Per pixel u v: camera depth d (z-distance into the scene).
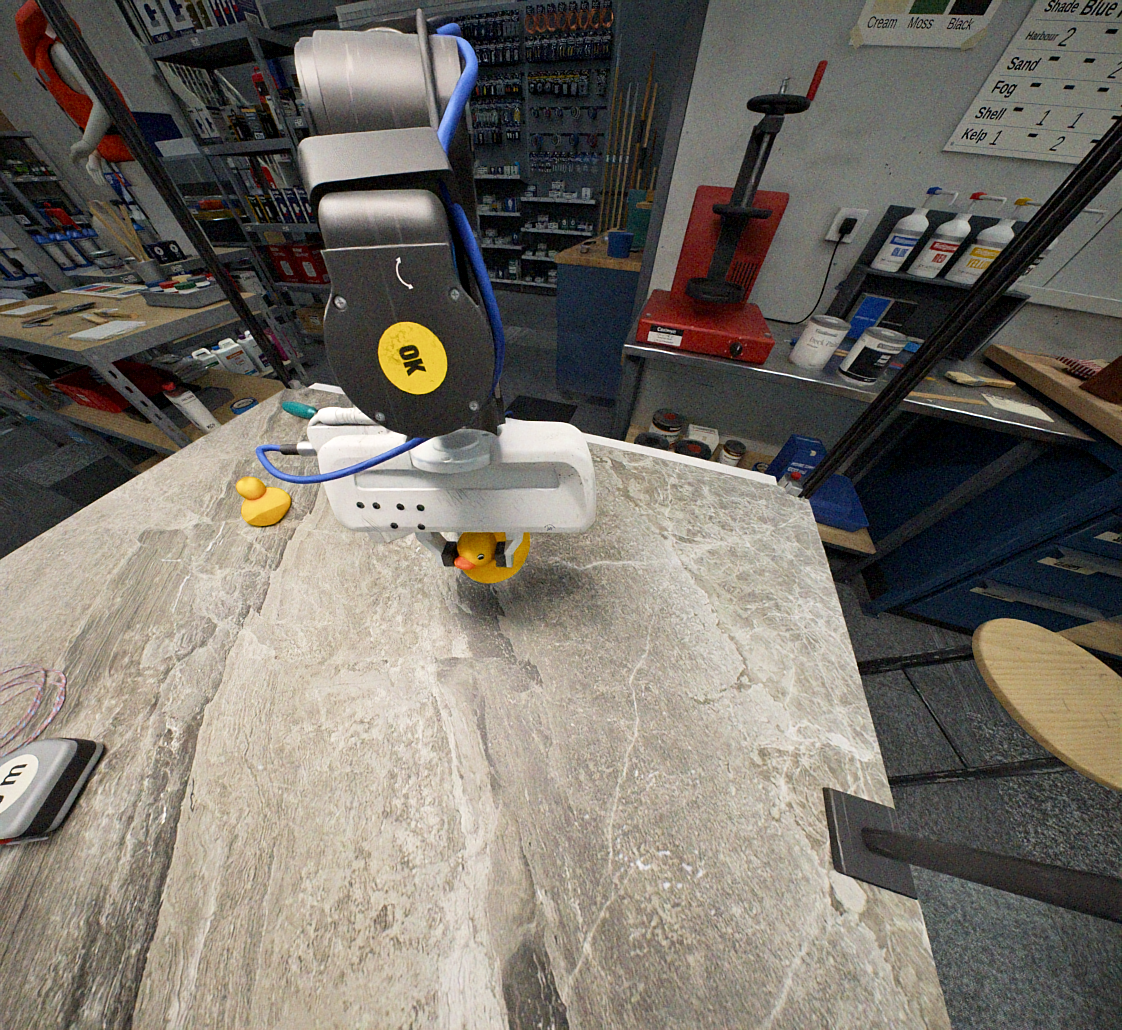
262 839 0.232
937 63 0.663
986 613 1.029
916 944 0.202
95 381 1.350
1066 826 0.812
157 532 0.430
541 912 0.214
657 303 0.977
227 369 2.186
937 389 0.812
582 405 2.284
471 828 0.244
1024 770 0.502
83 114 1.353
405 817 0.247
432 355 0.102
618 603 0.381
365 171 0.079
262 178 2.294
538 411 2.215
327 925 0.205
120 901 0.204
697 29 0.742
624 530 0.455
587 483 0.199
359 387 0.103
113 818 0.233
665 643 0.349
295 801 0.249
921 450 1.236
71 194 4.170
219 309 1.010
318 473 0.521
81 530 0.429
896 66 0.686
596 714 0.302
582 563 0.417
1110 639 0.993
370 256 0.083
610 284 1.665
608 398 2.198
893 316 0.962
